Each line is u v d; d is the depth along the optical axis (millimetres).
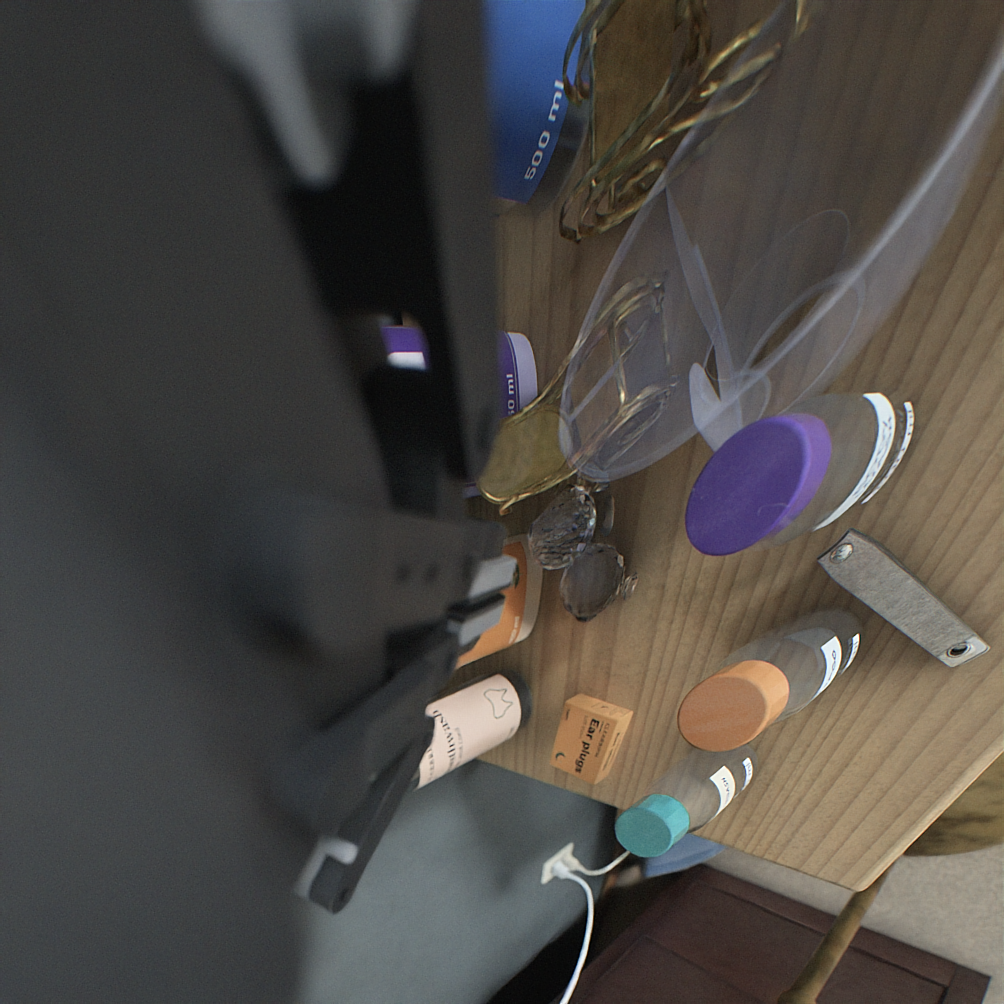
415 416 55
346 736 55
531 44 136
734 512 127
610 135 153
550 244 192
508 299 216
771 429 112
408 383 54
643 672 267
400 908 652
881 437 124
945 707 171
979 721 166
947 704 170
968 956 700
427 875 652
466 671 402
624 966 858
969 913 671
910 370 137
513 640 310
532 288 206
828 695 200
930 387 136
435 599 57
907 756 188
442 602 60
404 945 716
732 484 124
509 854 786
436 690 89
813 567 181
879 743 194
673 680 255
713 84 125
